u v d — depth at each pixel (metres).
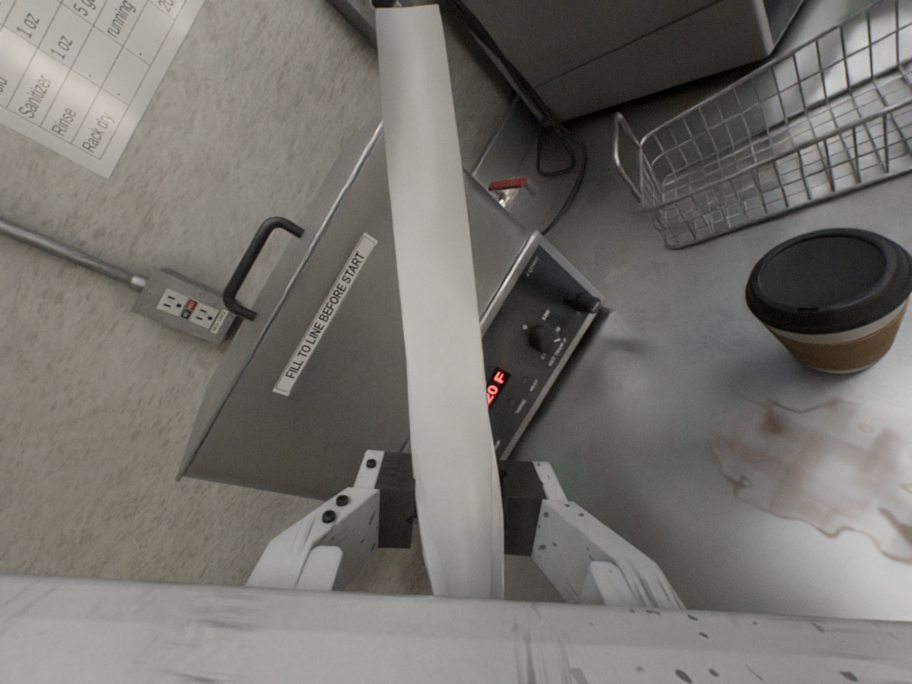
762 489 0.248
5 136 0.412
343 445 0.305
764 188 0.334
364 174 0.245
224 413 0.252
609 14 0.420
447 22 0.586
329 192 0.297
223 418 0.253
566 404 0.396
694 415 0.298
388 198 0.257
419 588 1.011
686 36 0.396
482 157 0.672
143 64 0.444
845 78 0.322
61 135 0.432
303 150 0.551
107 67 0.431
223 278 0.556
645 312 0.372
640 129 0.495
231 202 0.530
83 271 0.479
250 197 0.539
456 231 0.067
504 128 0.671
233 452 0.264
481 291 0.320
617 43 0.446
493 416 0.377
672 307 0.352
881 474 0.212
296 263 0.261
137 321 0.523
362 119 0.574
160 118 0.467
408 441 0.338
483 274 0.316
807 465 0.237
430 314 0.066
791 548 0.227
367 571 0.897
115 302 0.505
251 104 0.505
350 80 0.550
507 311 0.341
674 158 0.429
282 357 0.259
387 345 0.294
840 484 0.223
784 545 0.229
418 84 0.072
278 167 0.543
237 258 0.556
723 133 0.393
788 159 0.329
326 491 0.312
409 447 0.339
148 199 0.486
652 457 0.309
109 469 0.567
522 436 0.423
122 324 0.516
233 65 0.483
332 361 0.277
